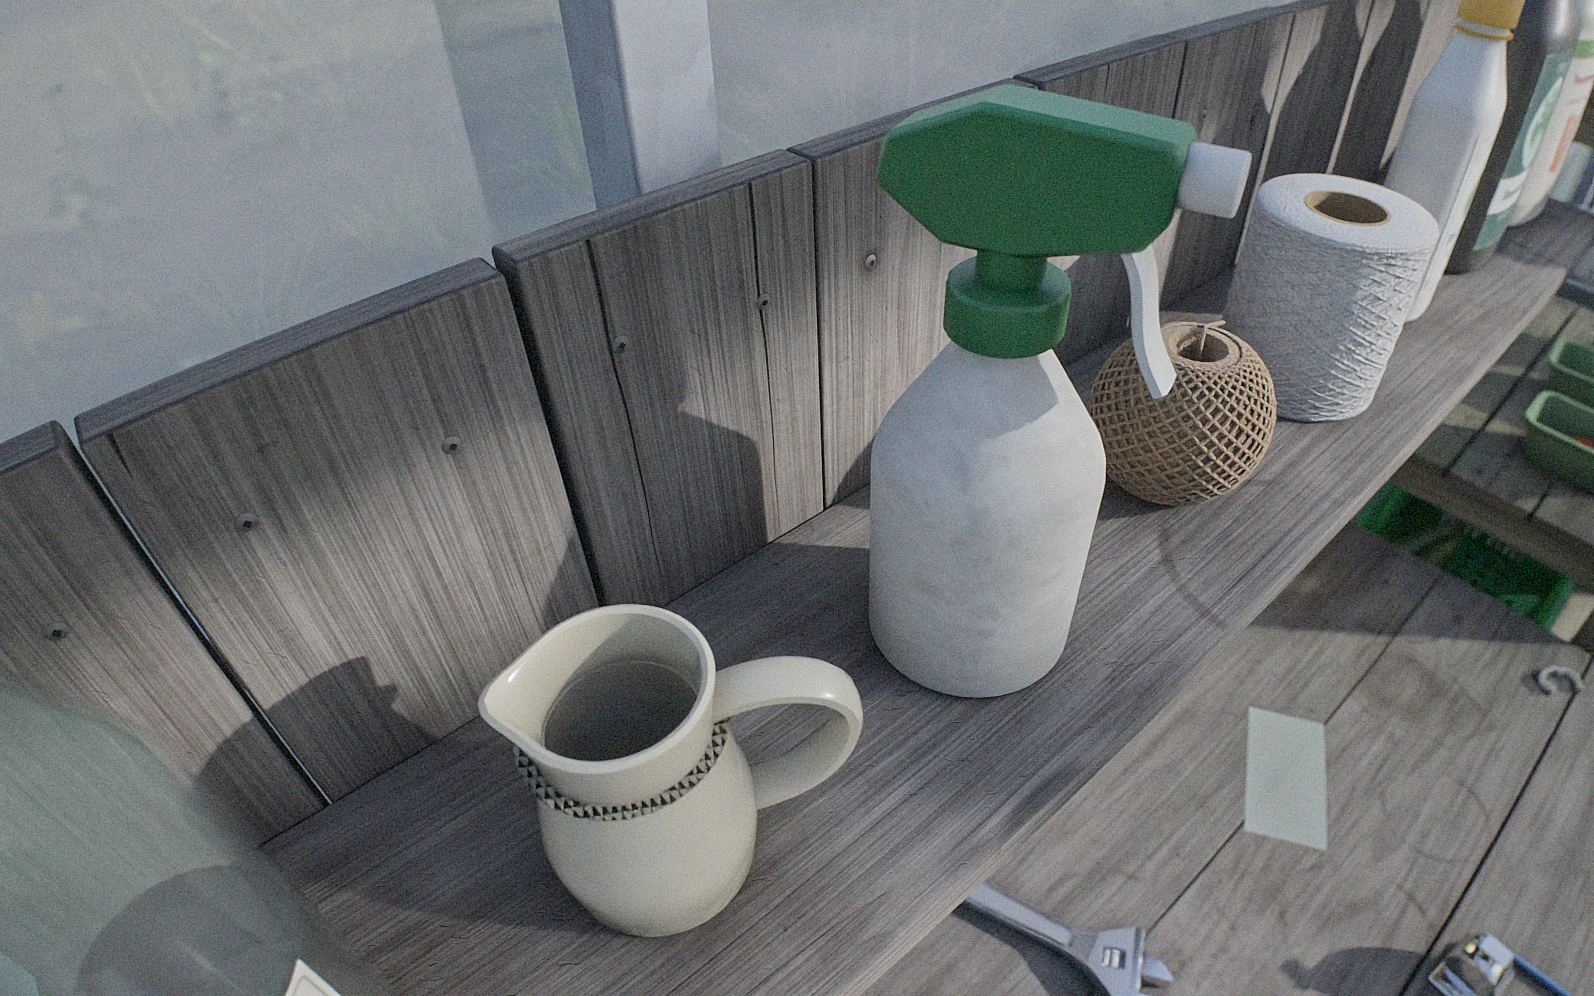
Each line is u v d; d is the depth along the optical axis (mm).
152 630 256
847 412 430
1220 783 809
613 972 288
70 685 246
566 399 318
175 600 268
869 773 341
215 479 248
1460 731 833
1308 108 600
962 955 703
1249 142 564
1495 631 924
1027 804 329
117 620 247
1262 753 828
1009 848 325
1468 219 598
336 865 316
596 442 337
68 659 242
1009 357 280
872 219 375
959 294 277
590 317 307
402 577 309
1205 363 402
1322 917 708
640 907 272
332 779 332
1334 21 563
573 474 338
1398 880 726
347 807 334
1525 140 558
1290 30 532
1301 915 711
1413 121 506
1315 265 443
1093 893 737
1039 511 298
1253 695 880
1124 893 736
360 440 274
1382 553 1020
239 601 272
